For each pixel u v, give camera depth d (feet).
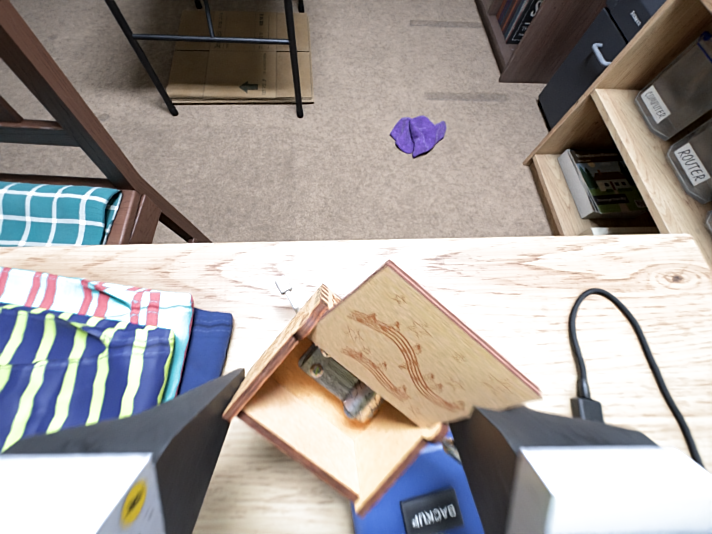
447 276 0.746
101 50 4.404
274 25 4.766
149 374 0.512
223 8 4.976
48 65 1.287
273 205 3.597
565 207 3.597
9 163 3.571
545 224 3.759
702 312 0.756
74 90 1.417
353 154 3.979
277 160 3.857
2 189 1.687
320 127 4.121
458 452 0.339
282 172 3.790
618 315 0.738
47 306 0.594
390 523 0.487
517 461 0.226
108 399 0.500
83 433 0.245
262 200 3.613
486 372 0.266
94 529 0.167
